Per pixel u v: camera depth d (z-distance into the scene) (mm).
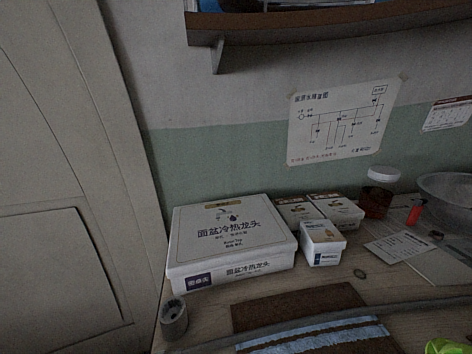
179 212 534
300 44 488
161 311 357
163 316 362
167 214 618
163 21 424
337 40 502
